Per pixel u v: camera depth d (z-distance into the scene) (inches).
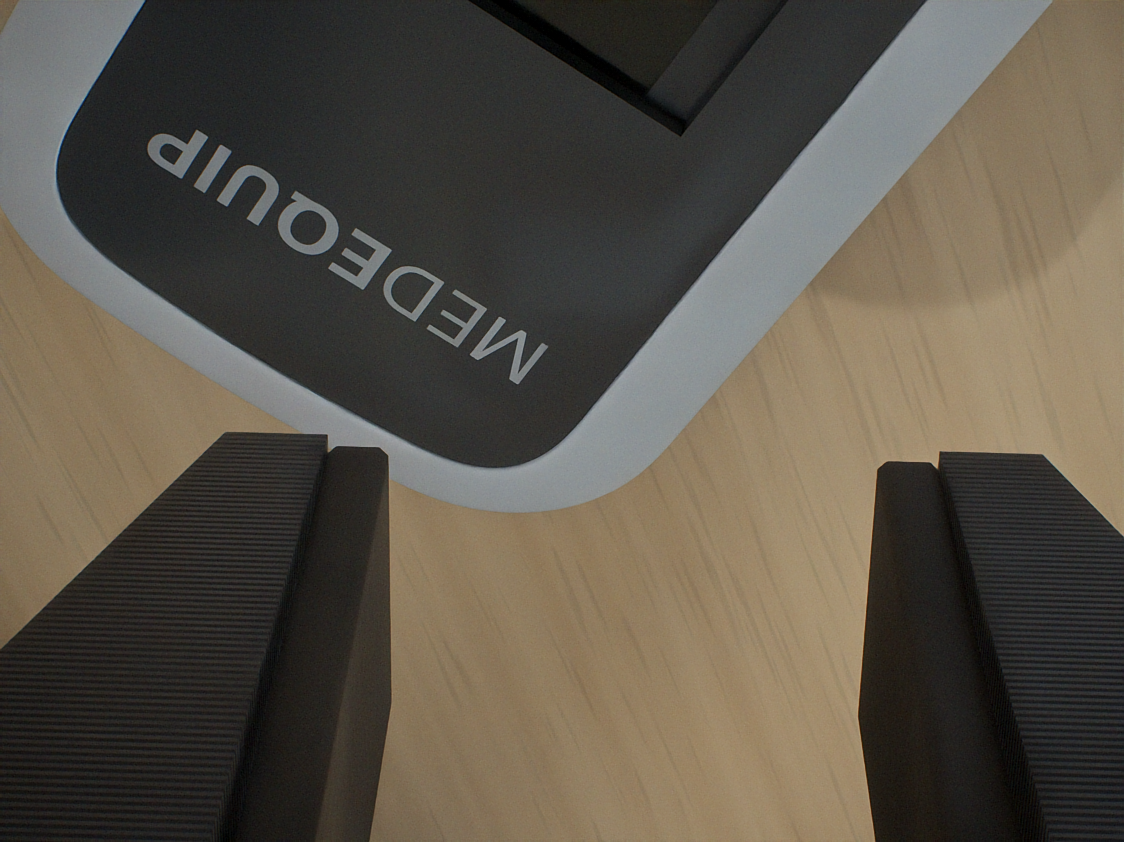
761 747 12.12
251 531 3.10
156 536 3.08
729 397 11.02
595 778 12.40
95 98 8.03
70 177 8.21
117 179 8.19
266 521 3.12
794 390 10.95
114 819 2.47
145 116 8.04
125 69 7.95
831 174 7.83
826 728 12.00
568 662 12.01
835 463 11.13
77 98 8.04
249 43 7.83
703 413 11.09
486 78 7.77
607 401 8.38
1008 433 10.91
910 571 3.11
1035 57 9.91
